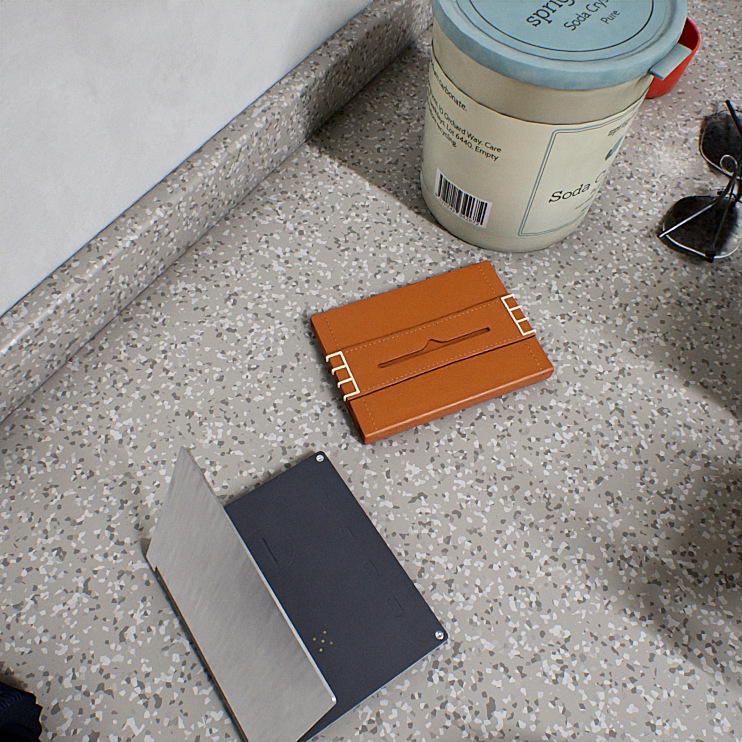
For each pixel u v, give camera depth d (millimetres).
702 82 480
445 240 408
